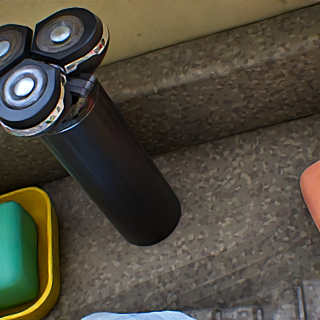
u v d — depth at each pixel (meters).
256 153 0.523
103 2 0.486
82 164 0.449
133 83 0.505
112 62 0.525
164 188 0.498
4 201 0.551
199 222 0.512
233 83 0.496
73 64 0.408
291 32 0.482
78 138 0.433
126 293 0.504
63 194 0.561
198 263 0.498
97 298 0.510
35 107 0.396
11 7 0.488
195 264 0.498
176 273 0.499
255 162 0.520
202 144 0.542
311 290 0.464
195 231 0.510
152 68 0.506
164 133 0.531
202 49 0.500
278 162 0.514
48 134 0.430
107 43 0.414
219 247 0.498
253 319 0.468
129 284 0.507
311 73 0.491
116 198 0.474
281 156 0.516
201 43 0.503
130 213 0.487
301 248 0.479
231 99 0.507
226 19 0.499
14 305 0.517
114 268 0.517
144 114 0.516
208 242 0.503
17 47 0.417
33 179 0.565
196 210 0.517
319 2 0.490
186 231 0.512
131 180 0.469
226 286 0.483
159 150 0.544
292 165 0.510
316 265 0.470
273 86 0.499
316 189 0.464
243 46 0.490
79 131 0.430
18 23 0.497
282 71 0.489
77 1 0.485
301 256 0.476
